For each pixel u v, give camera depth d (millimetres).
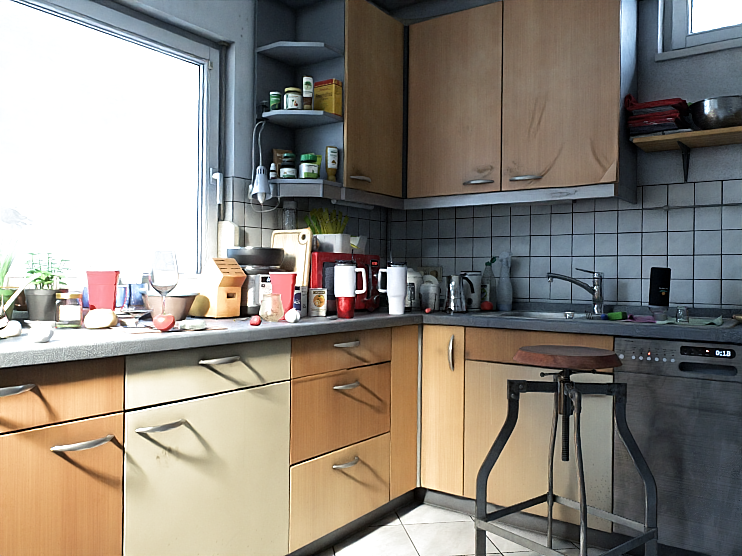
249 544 1916
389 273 2662
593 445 2302
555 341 2388
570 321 2352
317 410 2173
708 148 2602
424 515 2670
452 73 2945
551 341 2397
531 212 3042
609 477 2267
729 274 2549
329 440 2228
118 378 1551
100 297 1908
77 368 1465
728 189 2554
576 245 2914
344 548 2338
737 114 2369
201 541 1766
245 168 2670
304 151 2854
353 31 2747
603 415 2281
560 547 2367
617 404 1941
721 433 2060
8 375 1340
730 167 2555
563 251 2950
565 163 2624
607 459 2272
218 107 2612
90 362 1491
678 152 2668
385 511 2647
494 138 2818
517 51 2756
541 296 3011
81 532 1476
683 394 2128
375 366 2457
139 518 1603
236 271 2293
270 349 1983
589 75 2572
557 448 2380
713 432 2074
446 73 2964
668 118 2463
